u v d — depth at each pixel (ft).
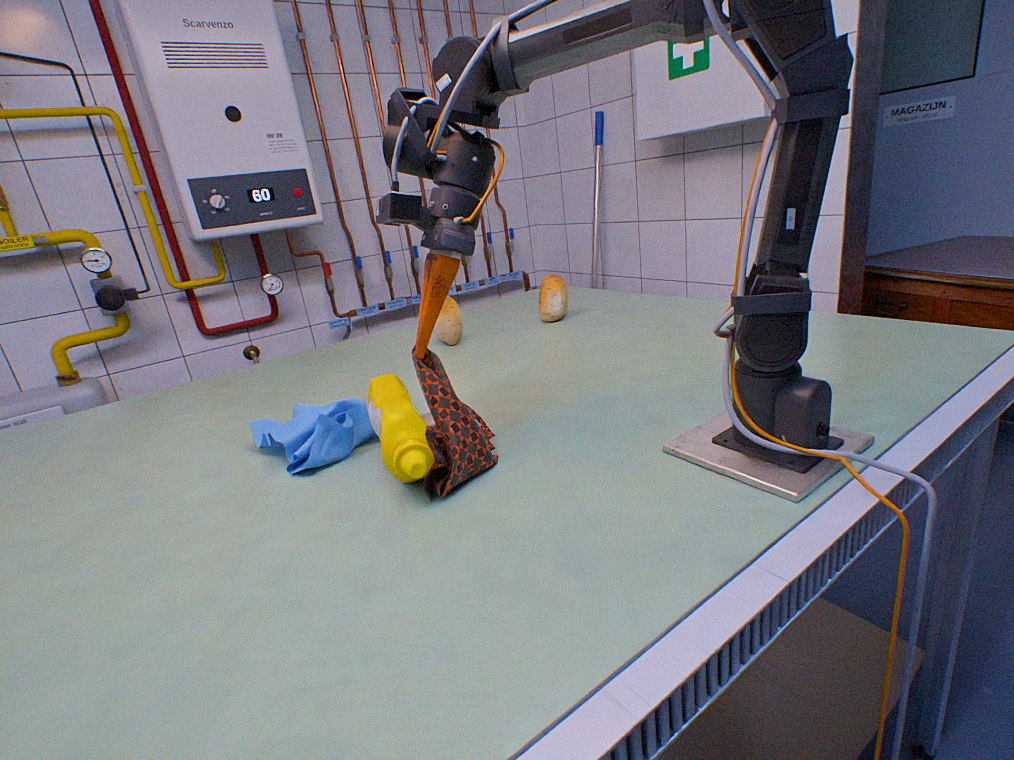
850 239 4.499
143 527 1.922
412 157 1.860
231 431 2.704
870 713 3.070
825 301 4.710
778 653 3.513
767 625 1.282
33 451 2.801
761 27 1.368
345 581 1.501
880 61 4.197
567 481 1.846
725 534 1.481
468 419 1.936
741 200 5.079
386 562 1.557
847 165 4.259
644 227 6.133
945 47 6.706
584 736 1.007
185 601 1.508
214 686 1.216
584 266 7.162
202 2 4.439
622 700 1.066
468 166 1.803
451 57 1.677
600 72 6.010
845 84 1.412
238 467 2.294
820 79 1.399
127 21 4.218
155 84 4.376
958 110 6.653
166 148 4.529
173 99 4.461
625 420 2.239
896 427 1.903
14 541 1.947
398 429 1.821
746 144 4.884
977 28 6.423
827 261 4.600
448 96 1.723
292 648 1.293
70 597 1.593
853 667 3.351
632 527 1.562
